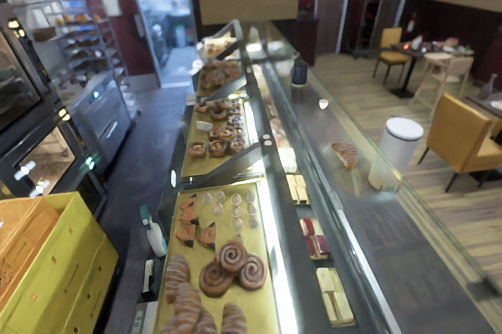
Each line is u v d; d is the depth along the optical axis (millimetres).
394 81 4949
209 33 4677
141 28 4412
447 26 5564
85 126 2595
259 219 883
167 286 682
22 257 1224
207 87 1809
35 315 1169
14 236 1188
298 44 5066
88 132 2639
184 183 1063
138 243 2283
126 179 2974
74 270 1460
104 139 2908
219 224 873
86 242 1593
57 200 1559
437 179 2781
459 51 4611
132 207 2626
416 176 2830
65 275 1384
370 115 3940
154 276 1001
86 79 2973
